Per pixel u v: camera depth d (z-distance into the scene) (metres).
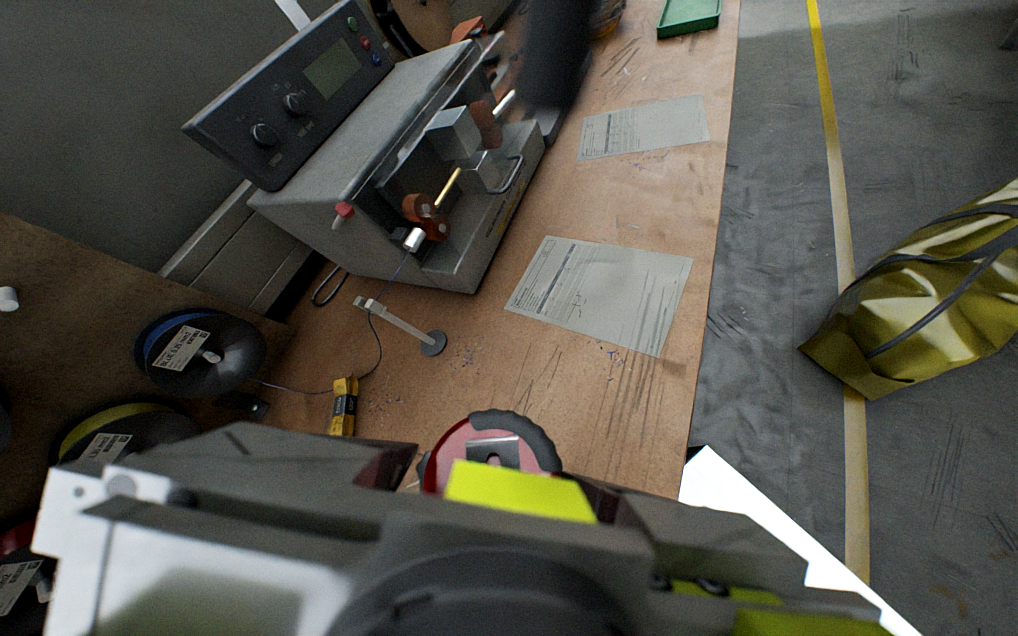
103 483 0.052
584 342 0.353
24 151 0.327
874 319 0.691
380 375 0.437
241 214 0.490
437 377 0.401
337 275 0.607
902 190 1.078
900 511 0.709
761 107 1.525
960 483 0.691
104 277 0.348
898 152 1.152
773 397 0.924
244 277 0.511
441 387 0.391
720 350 1.043
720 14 0.602
